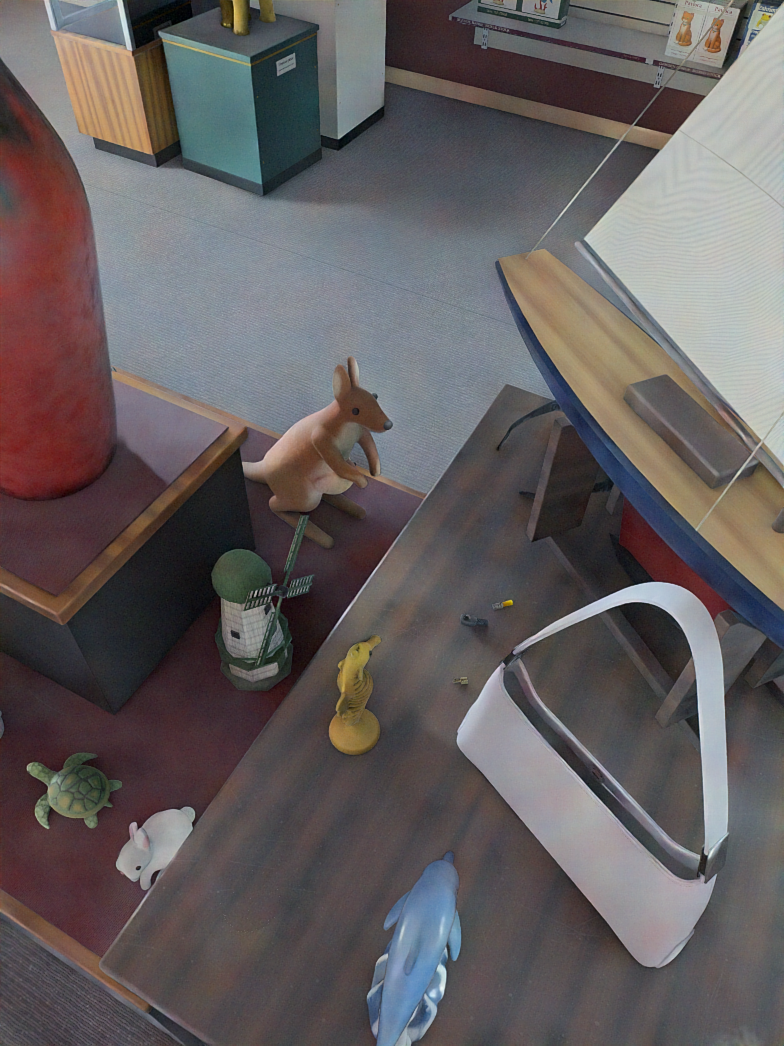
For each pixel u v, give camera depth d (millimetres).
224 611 1119
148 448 1143
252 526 1446
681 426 797
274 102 3022
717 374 775
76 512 1058
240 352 2522
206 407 1661
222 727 1184
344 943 710
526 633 935
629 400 842
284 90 3043
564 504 970
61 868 1044
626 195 860
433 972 593
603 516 1064
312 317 2663
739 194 725
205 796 1114
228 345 2544
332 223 3078
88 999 1341
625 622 930
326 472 1305
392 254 2945
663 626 950
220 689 1225
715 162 742
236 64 2857
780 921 736
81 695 1200
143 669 1214
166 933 709
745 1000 692
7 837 1067
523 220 3152
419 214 3151
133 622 1137
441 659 907
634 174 3457
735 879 759
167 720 1188
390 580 979
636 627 947
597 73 3555
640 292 864
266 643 1081
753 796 815
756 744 853
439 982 678
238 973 691
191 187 3224
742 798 813
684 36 3095
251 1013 672
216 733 1177
